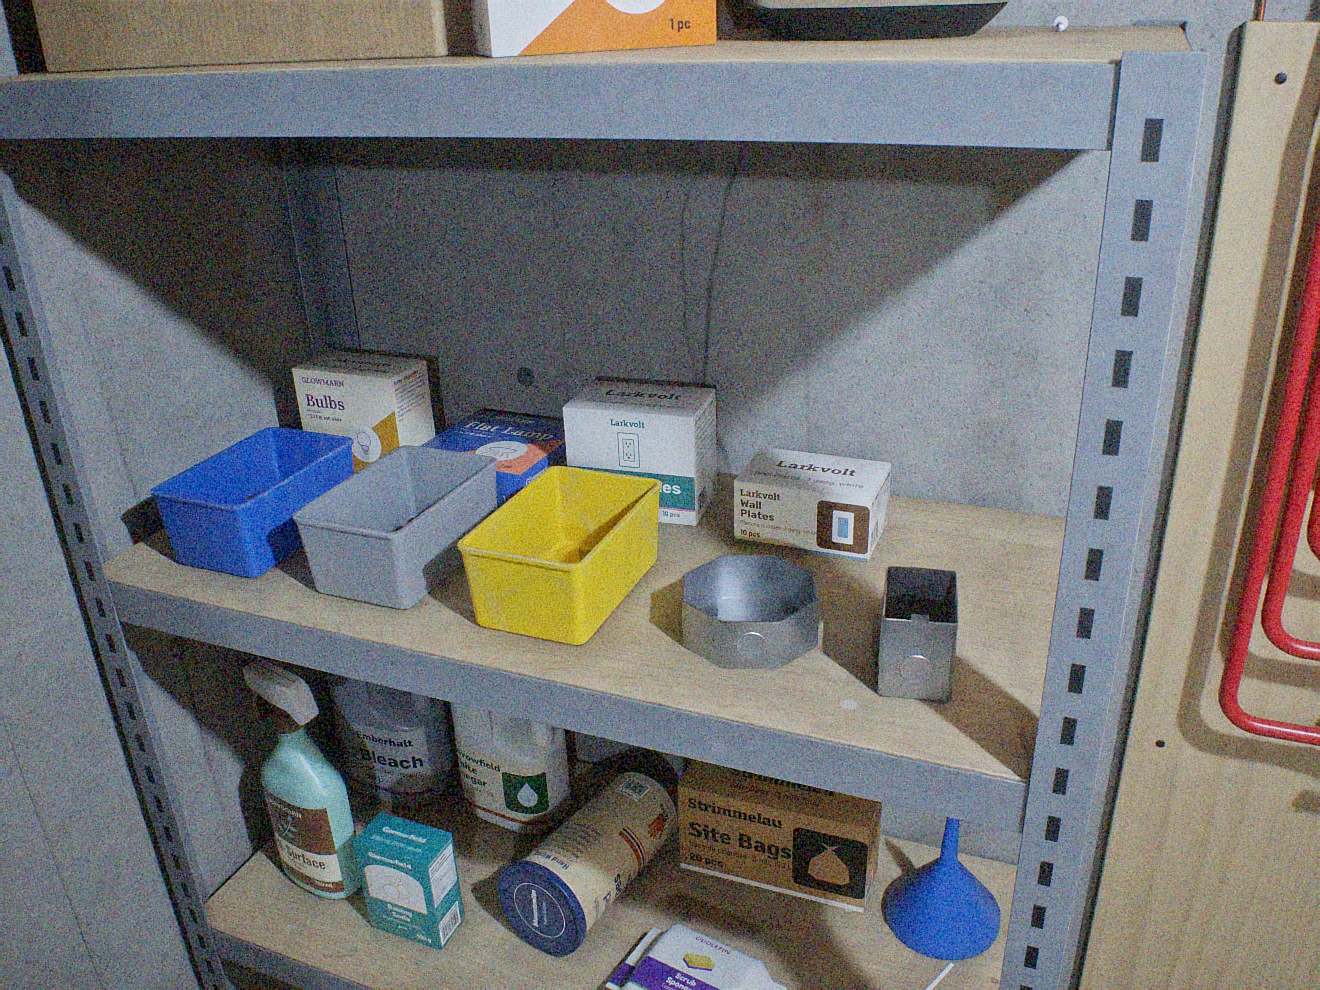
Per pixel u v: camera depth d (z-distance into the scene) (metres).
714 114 0.593
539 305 1.152
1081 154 0.893
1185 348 0.922
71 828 1.034
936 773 0.709
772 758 0.757
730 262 1.051
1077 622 0.627
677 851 1.235
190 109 0.727
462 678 0.843
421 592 0.917
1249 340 0.882
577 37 0.691
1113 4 0.840
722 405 1.116
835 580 0.926
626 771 1.375
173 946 1.180
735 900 1.165
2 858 0.966
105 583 0.970
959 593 0.898
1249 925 1.098
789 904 1.157
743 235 1.035
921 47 0.626
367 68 0.666
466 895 1.185
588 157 1.063
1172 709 1.038
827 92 0.565
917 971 1.069
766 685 0.792
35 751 0.987
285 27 0.746
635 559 0.915
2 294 0.871
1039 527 0.998
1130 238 0.534
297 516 0.903
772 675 0.804
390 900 1.115
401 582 0.892
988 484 1.040
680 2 0.703
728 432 1.126
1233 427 0.914
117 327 1.013
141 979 1.141
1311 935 1.075
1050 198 0.916
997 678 0.788
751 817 1.144
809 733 0.740
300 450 1.087
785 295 1.043
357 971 1.094
